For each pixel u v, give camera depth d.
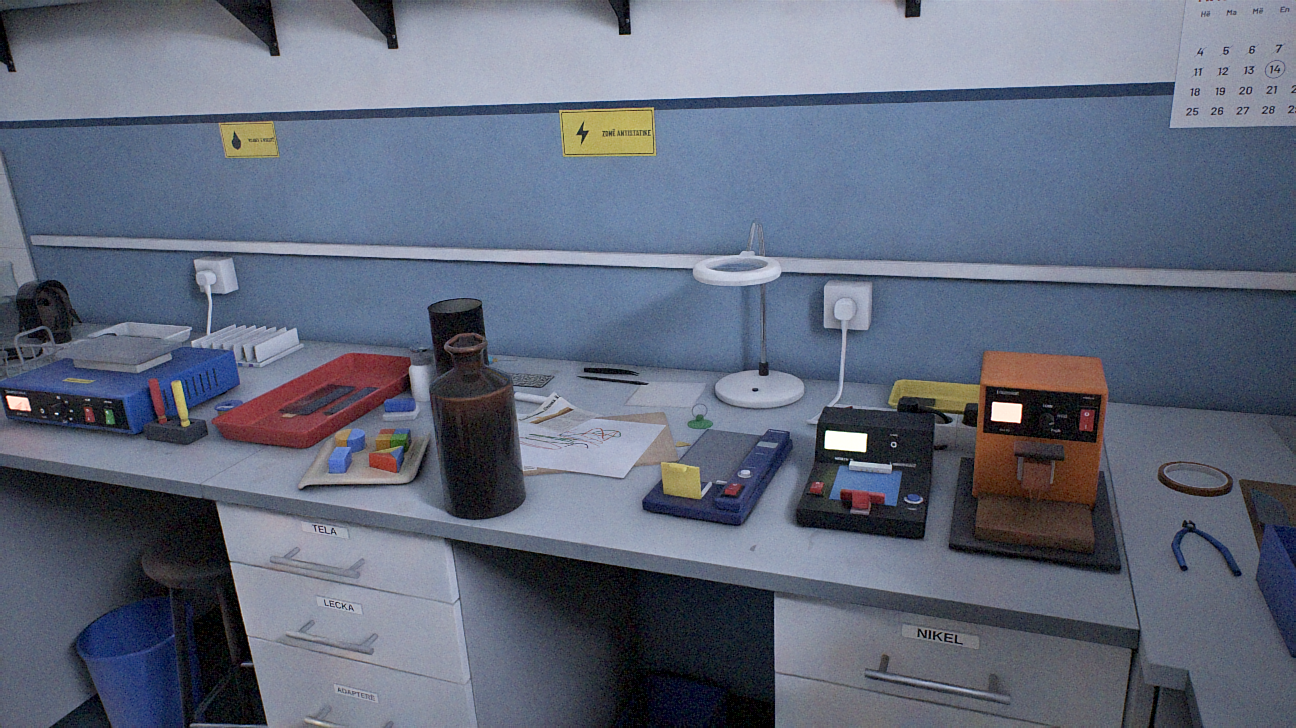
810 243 1.721
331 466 1.462
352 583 1.476
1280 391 1.518
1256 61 1.383
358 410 1.720
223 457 1.597
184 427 1.659
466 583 1.440
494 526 1.312
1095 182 1.515
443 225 1.999
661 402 1.729
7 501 2.053
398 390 1.835
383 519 1.377
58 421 1.748
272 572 1.538
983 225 1.600
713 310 1.836
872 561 1.173
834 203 1.680
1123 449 1.438
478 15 1.811
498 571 1.533
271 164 2.113
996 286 1.626
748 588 2.023
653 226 1.823
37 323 2.314
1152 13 1.411
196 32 2.068
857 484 1.307
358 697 1.561
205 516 1.955
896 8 1.538
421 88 1.909
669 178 1.779
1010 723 1.132
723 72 1.675
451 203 1.974
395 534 1.406
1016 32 1.486
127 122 2.229
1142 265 1.531
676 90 1.717
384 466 1.480
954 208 1.608
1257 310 1.492
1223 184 1.451
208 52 2.074
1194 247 1.495
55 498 2.158
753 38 1.637
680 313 1.864
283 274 2.208
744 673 2.102
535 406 1.746
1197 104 1.428
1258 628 1.004
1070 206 1.541
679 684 2.134
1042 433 1.222
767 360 1.829
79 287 2.482
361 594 1.477
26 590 2.108
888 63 1.570
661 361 1.916
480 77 1.853
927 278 1.664
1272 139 1.409
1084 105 1.485
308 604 1.532
